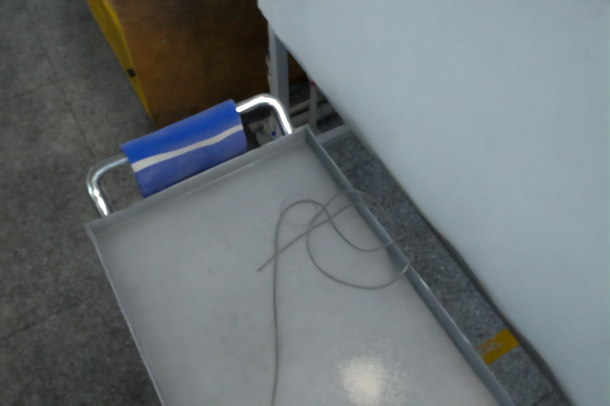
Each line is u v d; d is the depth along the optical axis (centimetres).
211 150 104.2
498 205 81.5
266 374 85.0
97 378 165.4
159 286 92.8
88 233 94.2
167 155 99.2
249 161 105.6
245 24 183.6
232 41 186.2
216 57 187.8
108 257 95.6
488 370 81.8
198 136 99.3
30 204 198.6
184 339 87.9
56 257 187.1
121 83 230.7
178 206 101.2
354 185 203.1
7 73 234.2
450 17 71.8
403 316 90.0
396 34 85.9
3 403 161.2
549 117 64.3
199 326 89.0
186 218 99.9
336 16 100.7
